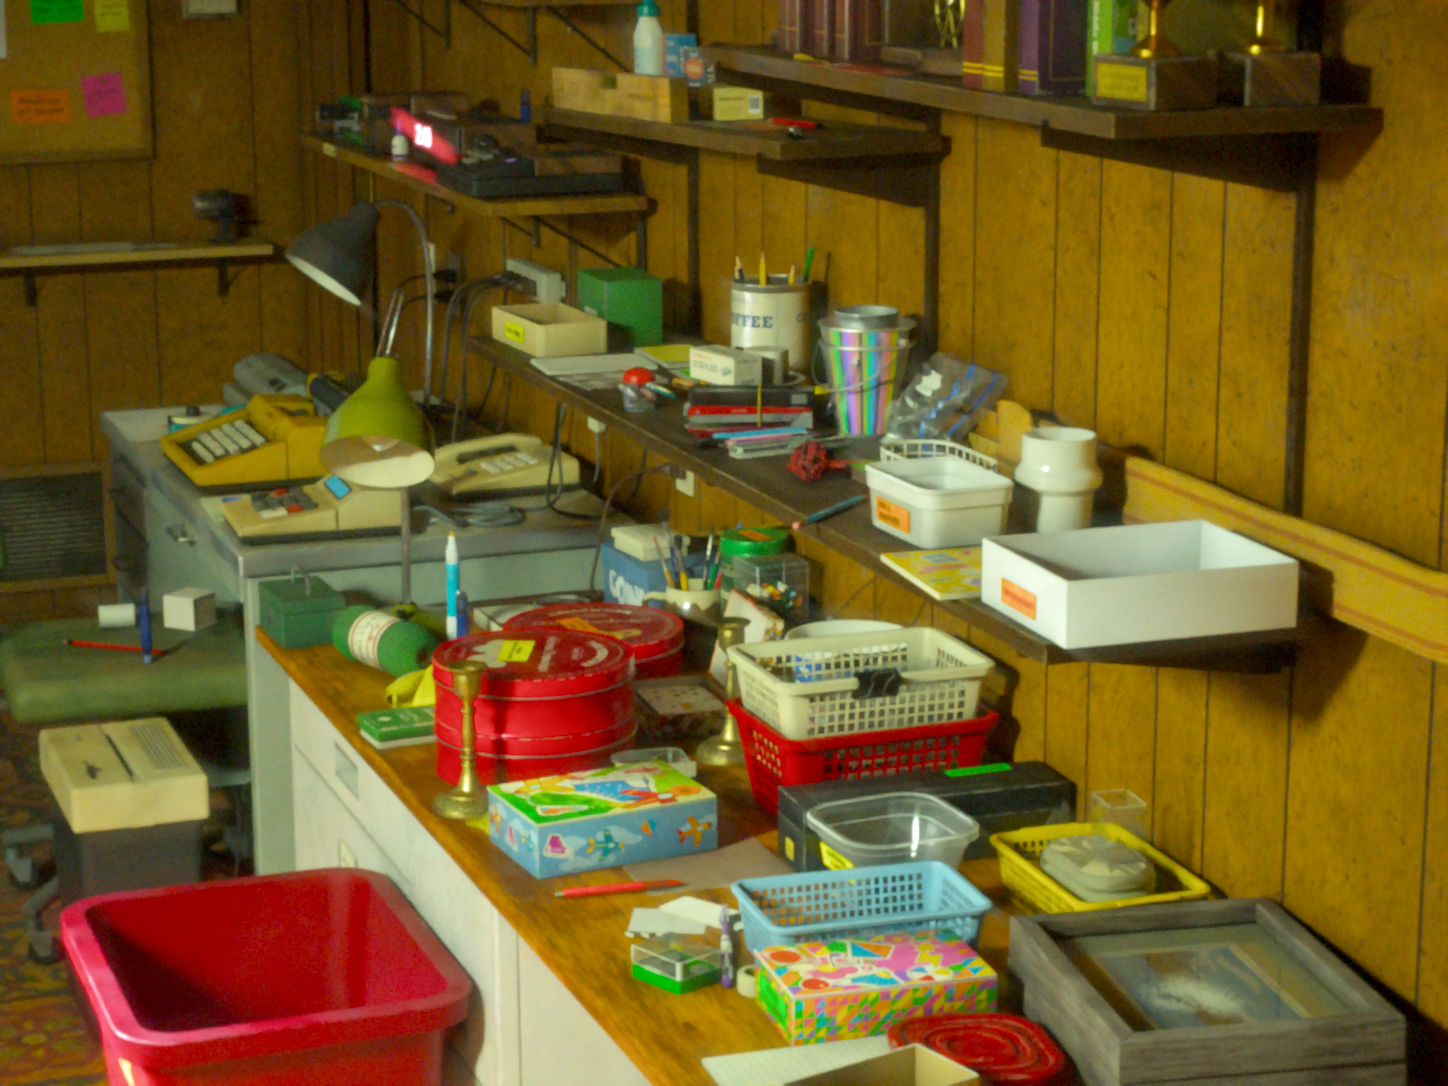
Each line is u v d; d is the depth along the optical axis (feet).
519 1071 11.078
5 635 16.145
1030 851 10.341
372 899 12.263
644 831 10.641
